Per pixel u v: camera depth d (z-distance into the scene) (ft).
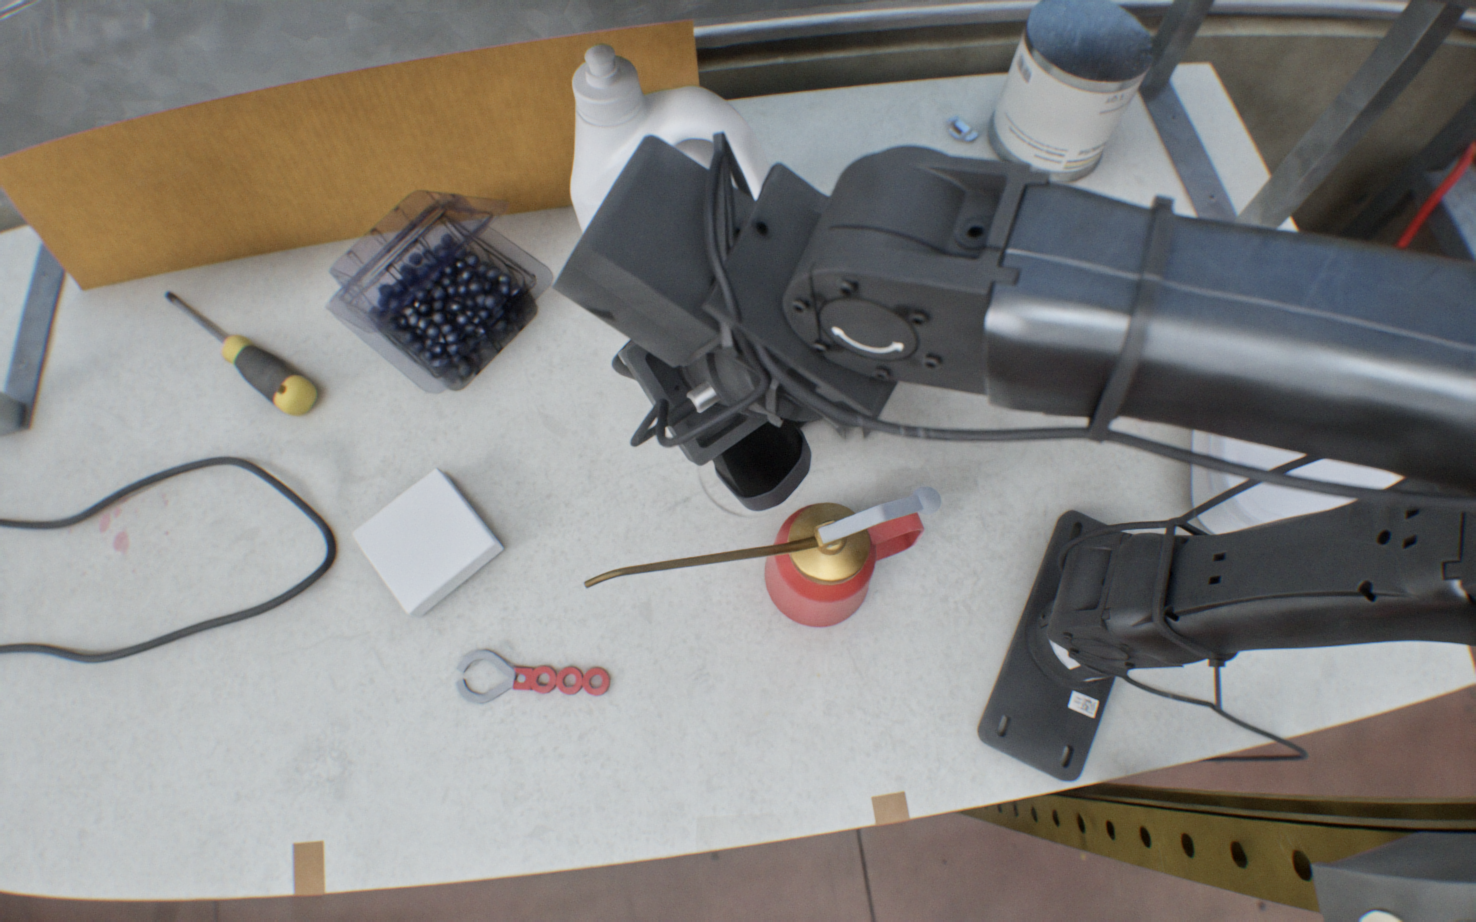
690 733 1.751
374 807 1.693
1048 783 1.702
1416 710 4.566
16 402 2.024
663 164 0.910
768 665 1.803
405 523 1.847
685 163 0.923
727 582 1.874
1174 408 0.690
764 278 0.890
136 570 1.893
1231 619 1.100
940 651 1.811
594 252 0.858
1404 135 3.049
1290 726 1.730
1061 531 1.876
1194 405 0.673
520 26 1.143
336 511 1.948
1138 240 0.674
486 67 1.907
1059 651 1.640
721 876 4.336
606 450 2.001
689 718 1.763
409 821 1.683
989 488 1.954
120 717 1.757
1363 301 0.586
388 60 1.155
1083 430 0.749
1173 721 1.743
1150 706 1.757
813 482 1.964
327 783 1.711
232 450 2.012
